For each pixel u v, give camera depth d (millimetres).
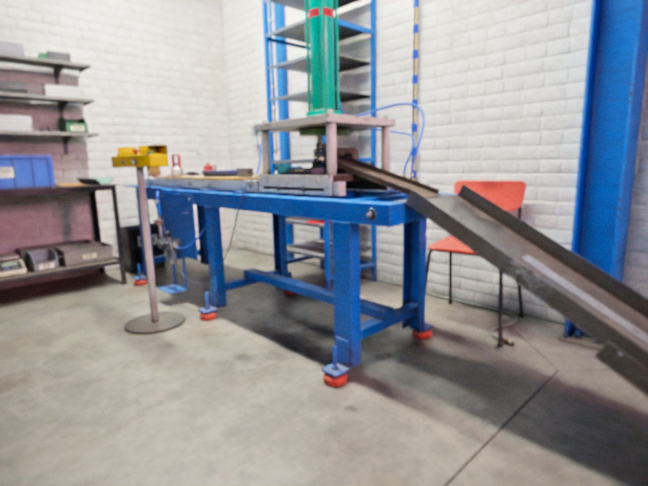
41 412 1623
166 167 4110
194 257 2696
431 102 2749
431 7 2650
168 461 1336
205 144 4365
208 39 4253
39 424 1546
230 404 1646
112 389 1778
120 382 1835
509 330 2288
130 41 3753
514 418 1513
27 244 3397
